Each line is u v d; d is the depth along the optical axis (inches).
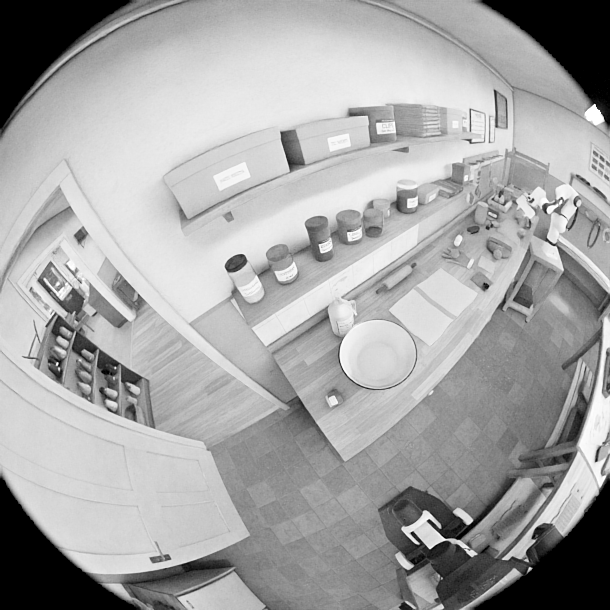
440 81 21.95
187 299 27.39
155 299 23.94
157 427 70.74
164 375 88.86
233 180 15.88
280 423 65.63
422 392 31.09
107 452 23.99
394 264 49.03
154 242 20.54
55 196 10.03
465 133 26.79
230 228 25.16
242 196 16.45
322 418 32.81
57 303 135.30
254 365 44.47
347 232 29.38
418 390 31.53
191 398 78.13
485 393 52.16
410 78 20.31
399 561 22.06
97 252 104.77
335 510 42.79
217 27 6.99
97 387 59.12
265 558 32.20
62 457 12.01
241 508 46.49
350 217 28.31
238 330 36.14
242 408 71.73
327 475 51.16
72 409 21.34
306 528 39.80
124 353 106.58
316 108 19.98
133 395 78.68
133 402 72.98
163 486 31.46
